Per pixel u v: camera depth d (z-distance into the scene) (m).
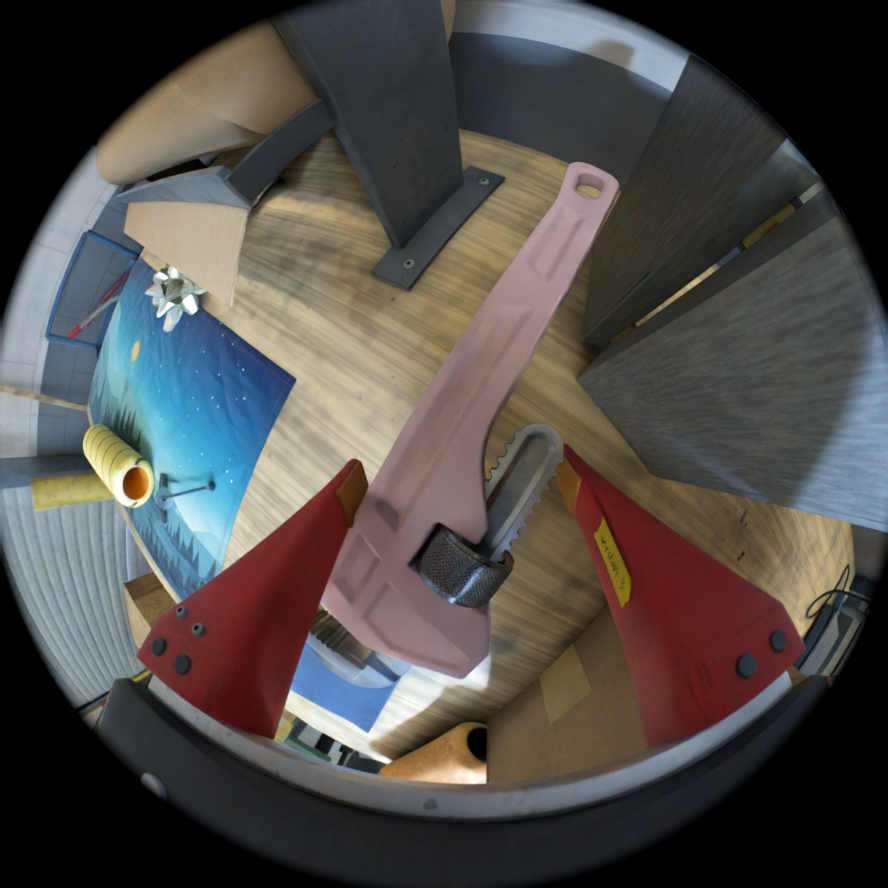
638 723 0.076
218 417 0.223
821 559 0.130
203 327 0.228
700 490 0.175
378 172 0.116
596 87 0.077
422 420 0.085
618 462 0.185
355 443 0.206
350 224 0.208
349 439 0.207
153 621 0.611
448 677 0.200
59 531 0.347
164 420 0.237
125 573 0.817
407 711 0.205
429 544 0.084
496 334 0.087
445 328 0.198
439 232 0.193
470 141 0.194
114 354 0.269
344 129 0.076
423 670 0.202
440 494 0.082
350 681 0.087
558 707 0.140
